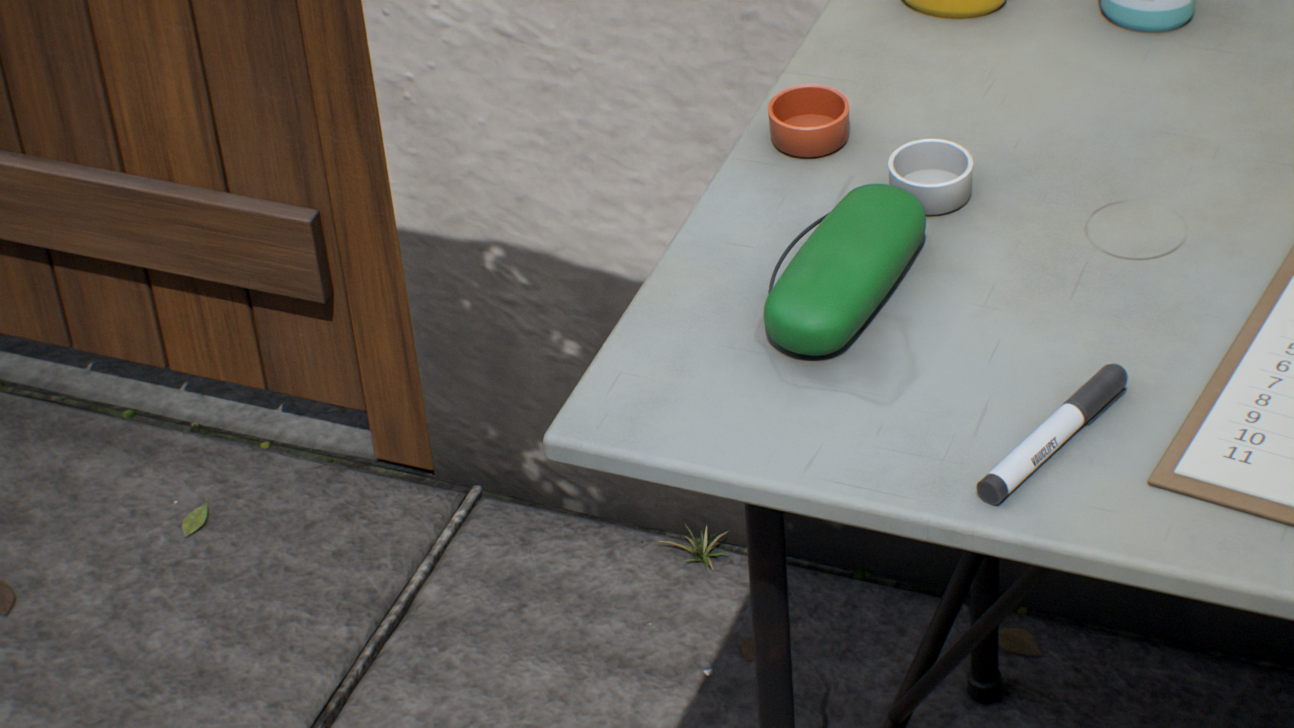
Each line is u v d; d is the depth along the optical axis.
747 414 1.741
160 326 2.908
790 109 1.978
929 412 1.731
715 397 1.755
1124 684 2.571
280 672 2.652
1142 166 1.917
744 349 1.790
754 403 1.748
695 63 2.416
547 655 2.650
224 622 2.710
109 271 2.875
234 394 2.979
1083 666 2.591
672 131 2.471
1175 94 1.981
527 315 2.674
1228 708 2.539
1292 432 1.687
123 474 2.890
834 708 2.572
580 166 2.535
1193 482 1.660
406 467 2.879
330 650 2.672
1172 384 1.737
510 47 2.481
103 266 2.874
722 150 2.463
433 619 2.698
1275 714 2.530
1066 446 1.699
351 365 2.826
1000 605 2.139
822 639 2.641
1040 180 1.912
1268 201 1.877
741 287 1.841
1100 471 1.679
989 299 1.814
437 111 2.559
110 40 2.675
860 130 1.972
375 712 2.605
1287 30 2.035
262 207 2.715
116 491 2.871
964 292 1.822
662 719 2.575
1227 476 1.660
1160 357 1.758
